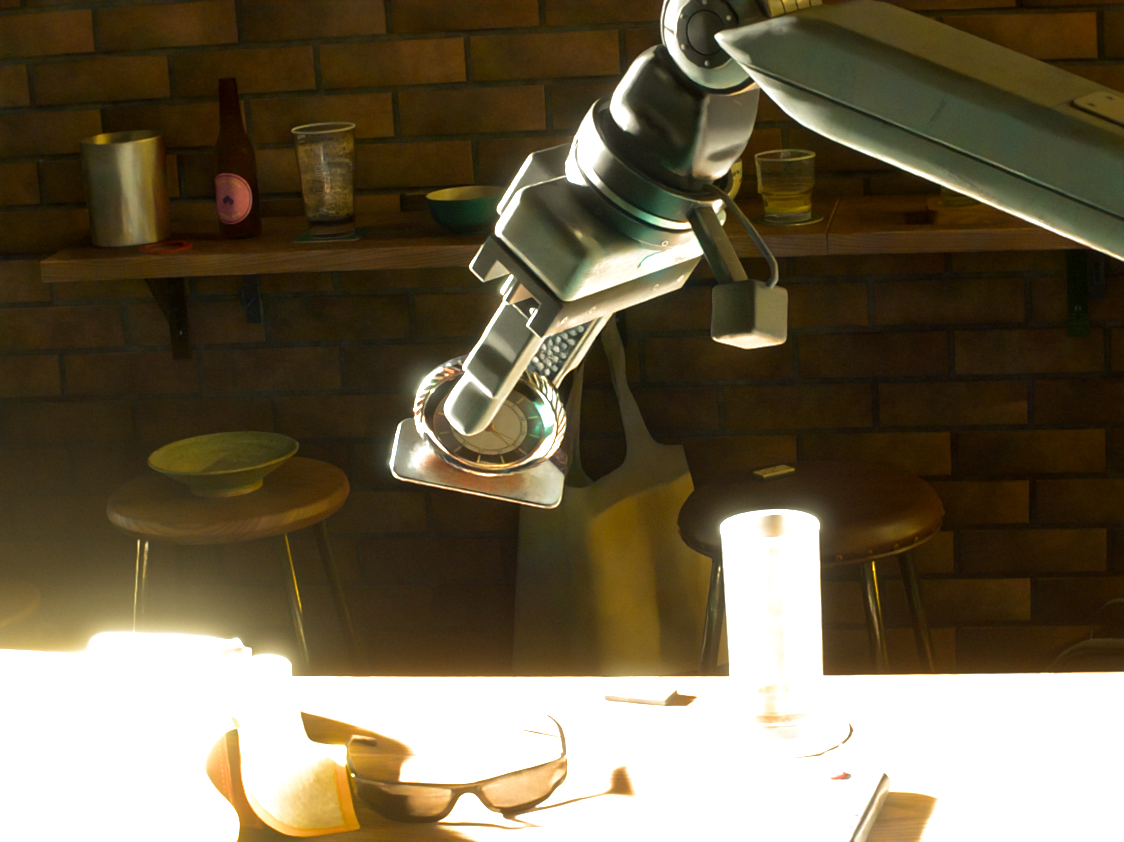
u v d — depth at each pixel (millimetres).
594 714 1756
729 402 3680
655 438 3714
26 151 3759
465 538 3806
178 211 3744
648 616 3721
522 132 3631
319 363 3770
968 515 3664
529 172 1100
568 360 1158
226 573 3886
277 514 3143
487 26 3593
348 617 3413
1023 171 948
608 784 1633
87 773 1590
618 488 3662
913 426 3649
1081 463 3616
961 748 1649
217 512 3163
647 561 3704
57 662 1789
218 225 3682
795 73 993
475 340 3725
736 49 1006
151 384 3824
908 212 3418
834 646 3752
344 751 1649
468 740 1724
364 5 3615
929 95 962
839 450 3671
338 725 1766
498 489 1186
